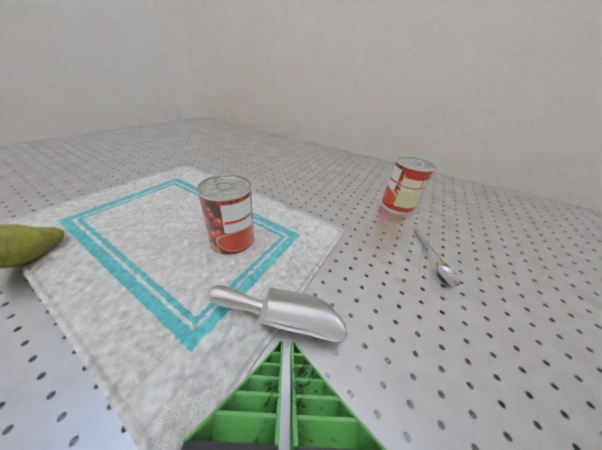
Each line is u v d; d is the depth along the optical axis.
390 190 0.454
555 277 0.334
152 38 1.081
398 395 0.198
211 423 0.098
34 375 0.194
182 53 1.081
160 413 0.175
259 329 0.236
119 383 0.190
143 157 0.631
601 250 0.399
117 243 0.330
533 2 0.462
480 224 0.446
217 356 0.211
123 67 1.026
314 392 0.125
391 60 0.638
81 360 0.202
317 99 0.814
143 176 0.530
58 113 0.902
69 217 0.375
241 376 0.199
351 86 0.729
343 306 0.269
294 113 0.894
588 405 0.205
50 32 0.813
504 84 0.539
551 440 0.180
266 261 0.319
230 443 0.086
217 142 0.796
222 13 0.863
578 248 0.399
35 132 0.868
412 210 0.460
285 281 0.291
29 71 0.804
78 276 0.277
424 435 0.177
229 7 0.835
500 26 0.501
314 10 0.686
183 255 0.318
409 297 0.287
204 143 0.776
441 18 0.545
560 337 0.256
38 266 0.286
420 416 0.187
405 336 0.243
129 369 0.198
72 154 0.615
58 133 0.923
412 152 0.721
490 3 0.493
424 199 0.523
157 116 1.229
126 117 1.107
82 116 0.967
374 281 0.305
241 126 1.028
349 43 0.676
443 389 0.204
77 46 0.881
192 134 0.862
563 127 0.520
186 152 0.691
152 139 0.776
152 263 0.302
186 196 0.457
